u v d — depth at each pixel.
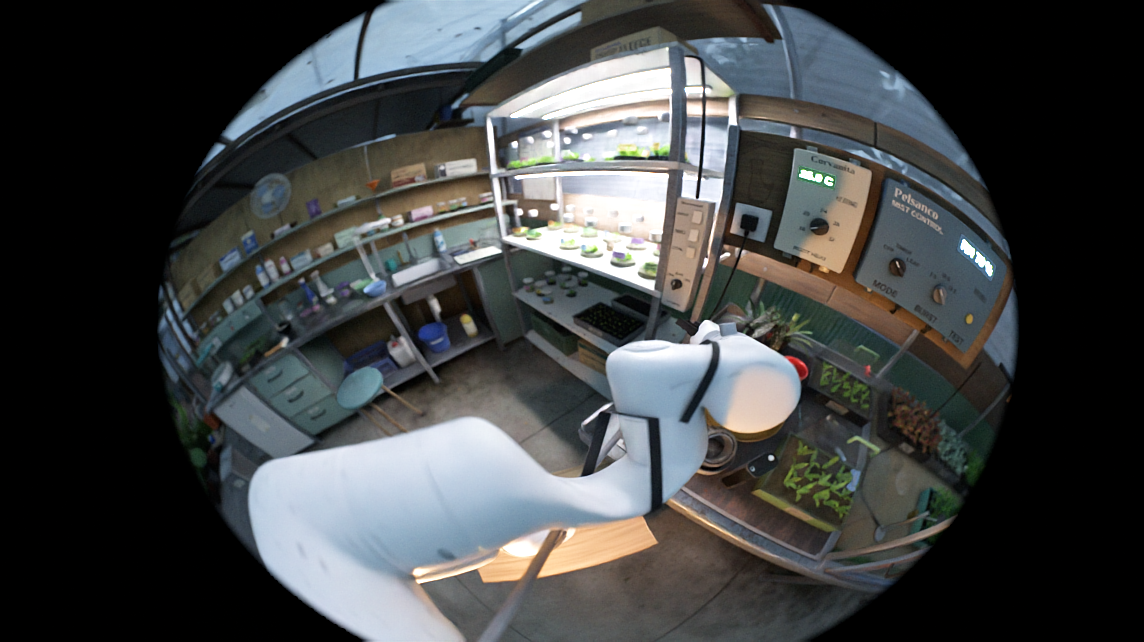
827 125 0.314
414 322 1.910
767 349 0.154
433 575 0.101
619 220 1.224
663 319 1.233
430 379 1.673
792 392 0.130
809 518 0.273
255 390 0.563
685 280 0.629
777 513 0.331
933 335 0.183
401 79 0.643
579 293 1.527
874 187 0.192
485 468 0.082
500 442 0.098
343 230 1.021
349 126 0.989
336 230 1.073
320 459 0.055
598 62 0.344
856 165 0.182
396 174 1.053
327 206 0.927
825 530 0.234
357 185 1.009
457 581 0.518
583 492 0.129
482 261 1.421
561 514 0.087
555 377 1.719
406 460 0.073
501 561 0.329
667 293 0.698
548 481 0.097
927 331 0.197
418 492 0.063
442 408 1.459
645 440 0.172
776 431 0.512
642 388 0.168
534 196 1.588
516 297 1.585
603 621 0.381
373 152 0.936
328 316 0.955
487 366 1.806
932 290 0.153
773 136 0.283
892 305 0.264
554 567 0.328
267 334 0.816
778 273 0.786
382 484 0.058
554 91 0.574
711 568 0.591
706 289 0.615
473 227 1.800
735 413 0.146
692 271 0.599
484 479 0.078
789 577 0.314
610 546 0.378
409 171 1.099
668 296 0.701
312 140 0.777
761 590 0.372
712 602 0.397
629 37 0.272
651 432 0.152
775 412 0.135
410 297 1.281
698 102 0.565
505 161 1.673
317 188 0.792
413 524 0.052
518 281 1.730
